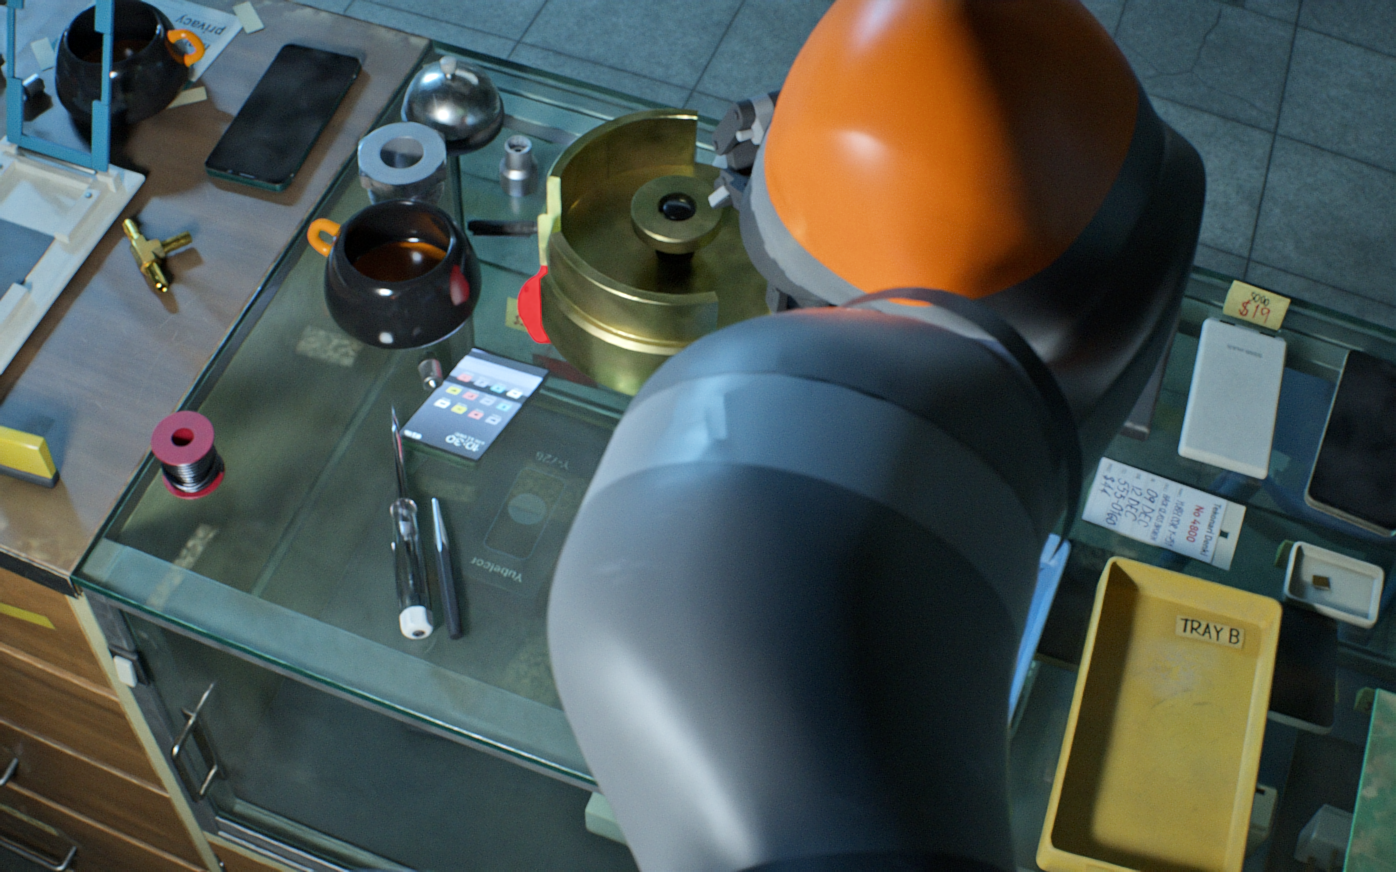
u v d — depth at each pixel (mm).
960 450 492
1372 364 1336
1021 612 502
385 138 1359
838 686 445
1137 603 1199
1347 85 2926
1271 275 2644
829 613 452
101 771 1499
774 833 435
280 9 1504
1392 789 1124
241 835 1499
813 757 439
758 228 780
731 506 467
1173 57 2928
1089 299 626
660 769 461
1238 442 1278
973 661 467
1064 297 623
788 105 616
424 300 1253
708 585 459
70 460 1210
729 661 450
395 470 1211
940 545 472
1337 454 1280
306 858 1480
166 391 1252
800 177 613
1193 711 1151
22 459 1173
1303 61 2953
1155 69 2905
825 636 450
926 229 590
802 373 493
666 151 1111
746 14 2909
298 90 1432
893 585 459
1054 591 1167
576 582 485
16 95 1329
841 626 451
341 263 1254
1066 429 530
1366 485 1265
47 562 1159
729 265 1074
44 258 1306
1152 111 632
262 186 1371
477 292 1297
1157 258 617
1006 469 502
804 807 435
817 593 454
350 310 1259
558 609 491
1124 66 613
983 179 577
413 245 1335
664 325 1012
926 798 438
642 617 464
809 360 496
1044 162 584
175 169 1383
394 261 1325
